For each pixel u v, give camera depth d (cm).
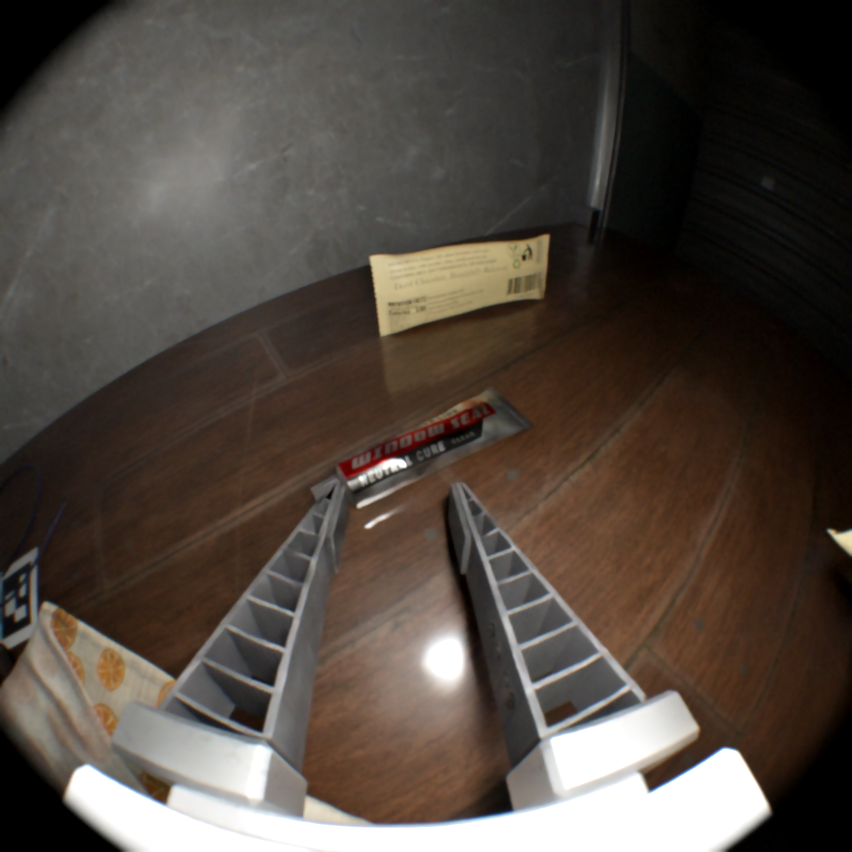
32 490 14.8
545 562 13.5
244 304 29.7
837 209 40.5
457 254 22.8
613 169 44.2
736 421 18.6
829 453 15.4
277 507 15.6
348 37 16.9
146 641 10.1
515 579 7.6
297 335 26.1
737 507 14.0
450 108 27.6
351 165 27.0
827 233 49.3
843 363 63.0
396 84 22.8
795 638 7.8
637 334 25.9
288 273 30.8
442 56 22.2
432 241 39.0
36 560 11.0
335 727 8.9
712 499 14.7
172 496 15.8
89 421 20.1
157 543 13.7
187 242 22.3
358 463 14.6
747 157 63.4
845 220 39.4
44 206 11.0
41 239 12.3
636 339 25.3
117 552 12.9
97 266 17.6
